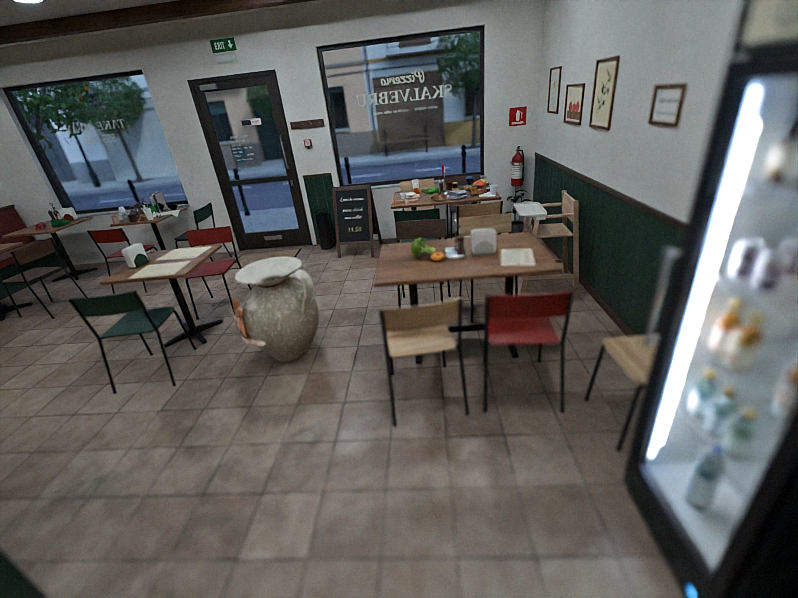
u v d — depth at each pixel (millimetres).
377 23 4441
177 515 1998
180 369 3182
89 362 3426
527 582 1568
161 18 3959
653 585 1515
